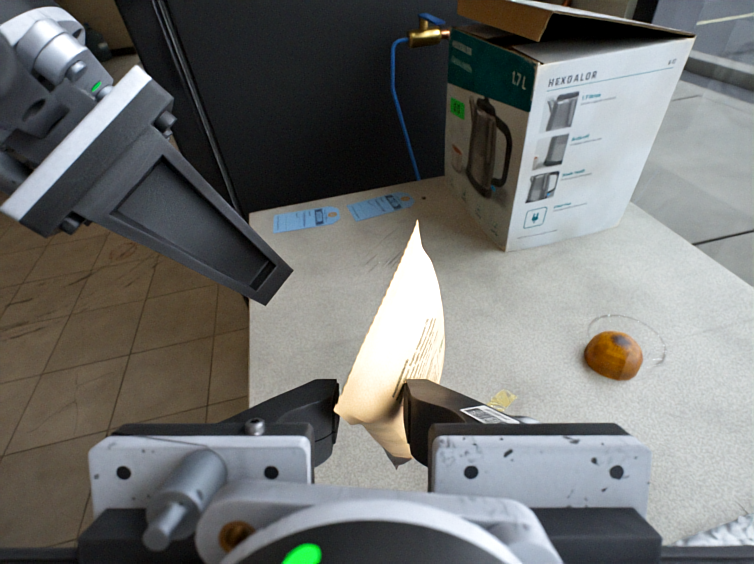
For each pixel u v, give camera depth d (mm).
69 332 1694
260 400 445
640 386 419
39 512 1153
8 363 1592
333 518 51
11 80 53
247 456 77
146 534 60
